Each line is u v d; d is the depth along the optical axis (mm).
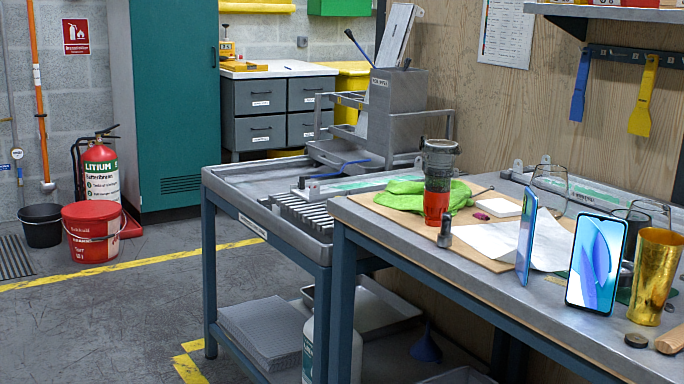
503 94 2074
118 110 3873
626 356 919
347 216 1490
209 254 2374
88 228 3216
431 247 1285
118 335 2647
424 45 2361
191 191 3880
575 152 1873
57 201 3951
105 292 3007
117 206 3372
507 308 1101
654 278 974
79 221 3200
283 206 1836
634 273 1002
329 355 1682
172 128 3712
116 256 3389
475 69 2162
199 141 3823
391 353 2293
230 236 3733
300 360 2209
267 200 1961
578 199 1597
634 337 955
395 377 2151
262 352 2166
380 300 2675
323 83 4062
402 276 2656
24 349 2522
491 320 1169
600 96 1781
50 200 3927
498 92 2090
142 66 3527
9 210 3816
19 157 3698
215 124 3849
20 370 2386
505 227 1394
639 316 1008
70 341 2590
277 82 3886
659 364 902
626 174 1745
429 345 2265
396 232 1357
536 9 1672
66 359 2466
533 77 1965
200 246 3575
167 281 3141
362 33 4822
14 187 3797
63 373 2378
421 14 2281
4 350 2510
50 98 3775
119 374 2385
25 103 3710
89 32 3794
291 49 4538
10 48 3595
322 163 2573
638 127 1635
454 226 1388
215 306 2448
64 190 3956
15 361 2441
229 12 4208
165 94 3637
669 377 872
